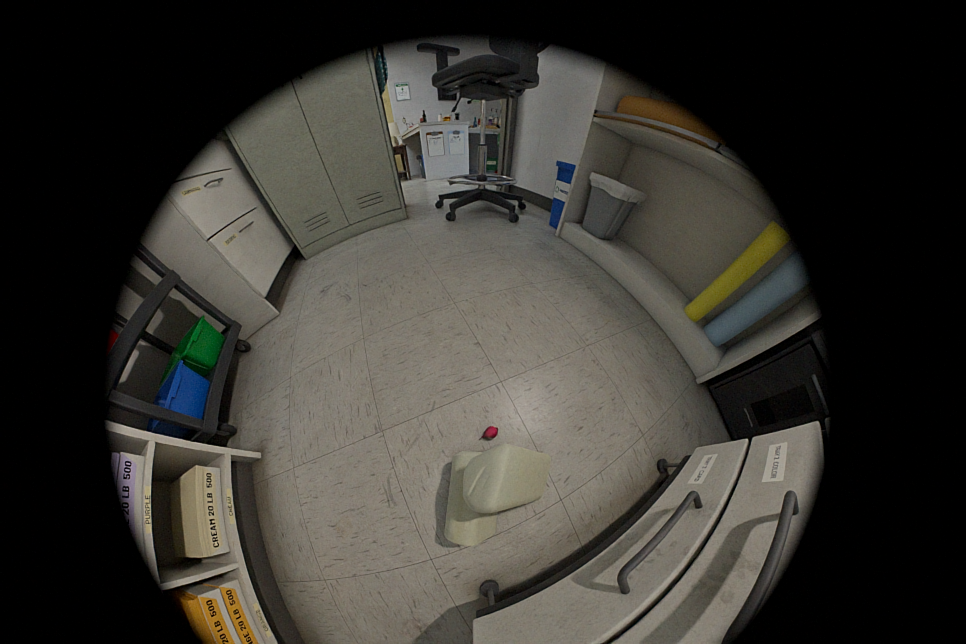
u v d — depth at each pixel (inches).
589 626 3.53
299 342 19.51
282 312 22.79
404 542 11.64
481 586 9.95
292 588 8.70
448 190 47.77
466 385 16.44
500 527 12.07
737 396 11.04
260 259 17.03
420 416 15.47
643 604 3.07
